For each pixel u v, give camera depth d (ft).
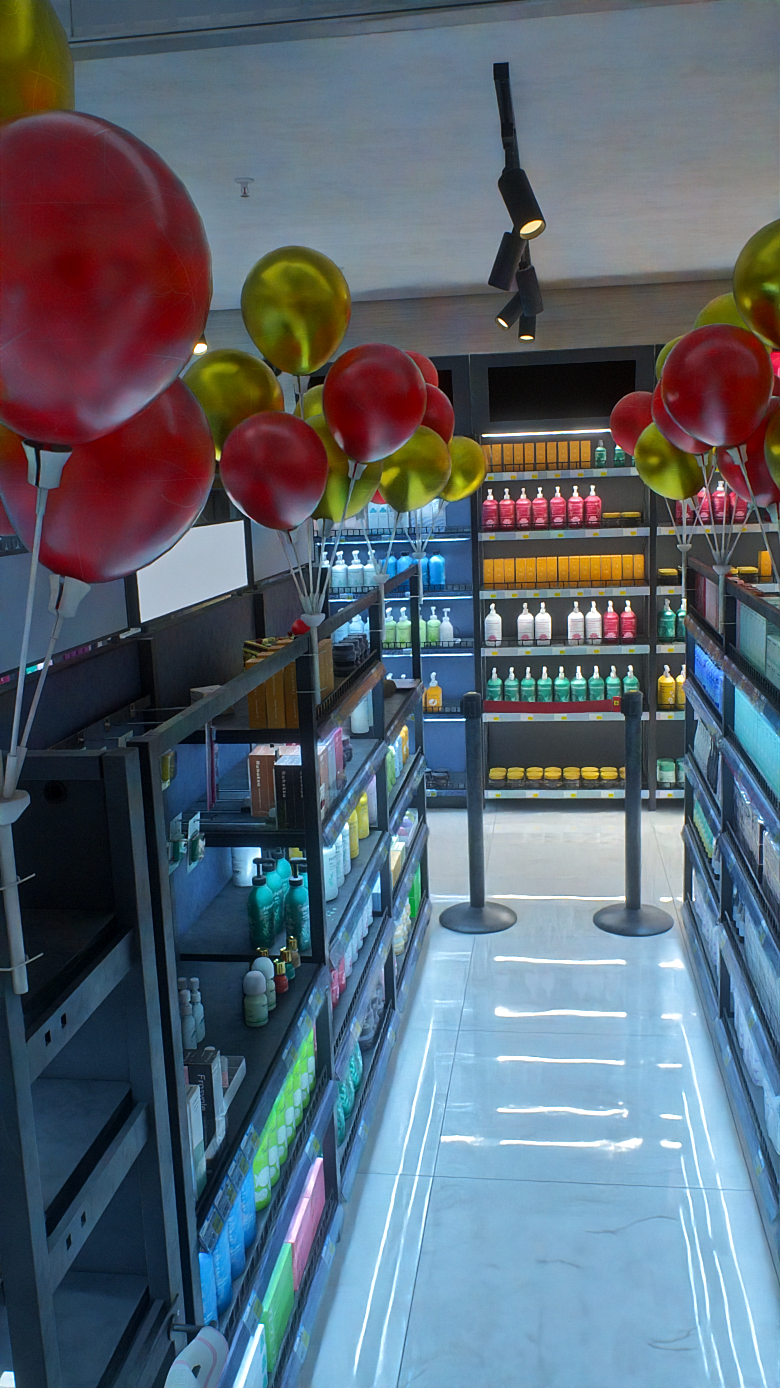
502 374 18.713
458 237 15.221
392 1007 11.979
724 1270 8.461
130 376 2.828
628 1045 11.829
